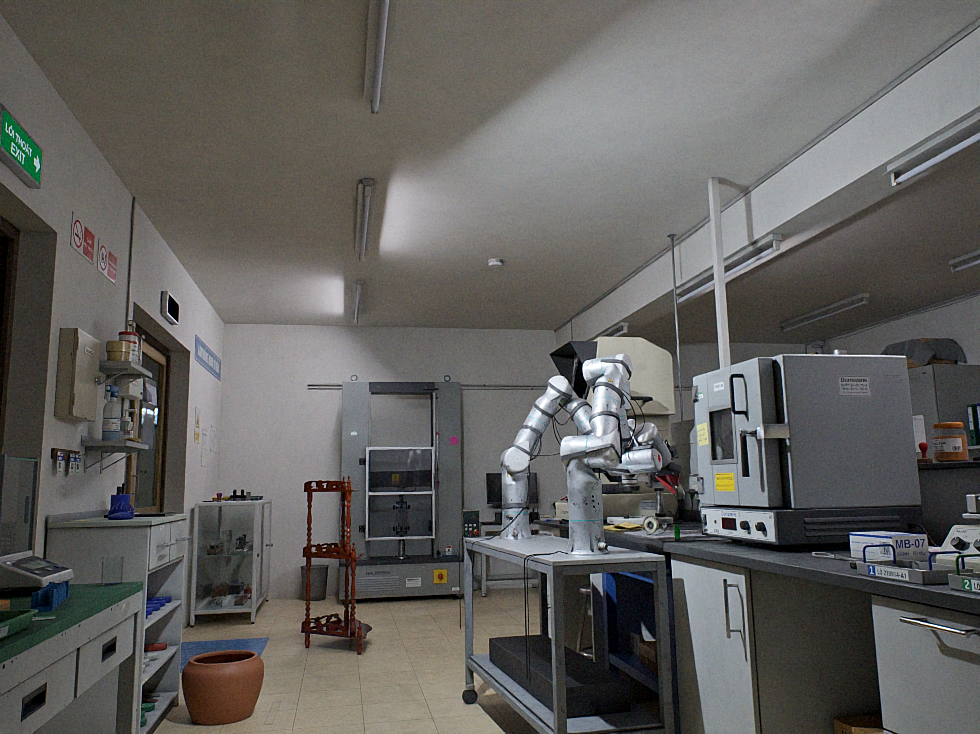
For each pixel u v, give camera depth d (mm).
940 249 5062
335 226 4692
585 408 3566
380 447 6806
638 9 2590
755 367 2395
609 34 2732
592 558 2573
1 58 2558
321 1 2516
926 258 5266
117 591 1829
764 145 3665
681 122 3413
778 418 2373
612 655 3421
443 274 5807
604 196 4281
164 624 3672
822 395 2361
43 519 2962
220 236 4838
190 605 5889
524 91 3117
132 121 3310
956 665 1452
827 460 2331
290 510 7237
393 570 6748
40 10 2537
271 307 6766
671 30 2714
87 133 3414
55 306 3060
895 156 3095
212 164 3763
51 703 1405
